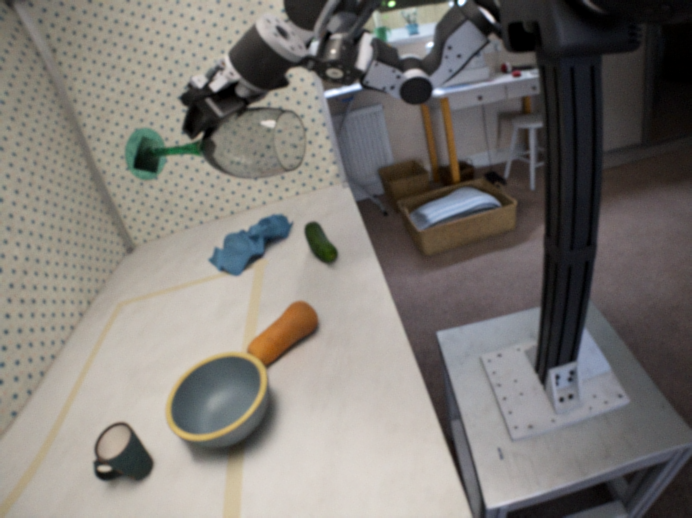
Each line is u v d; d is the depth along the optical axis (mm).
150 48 919
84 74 911
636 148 2447
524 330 819
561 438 571
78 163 979
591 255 496
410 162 2757
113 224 1127
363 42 553
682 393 946
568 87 379
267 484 399
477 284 1738
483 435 628
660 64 2110
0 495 430
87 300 902
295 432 460
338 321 636
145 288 920
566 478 505
